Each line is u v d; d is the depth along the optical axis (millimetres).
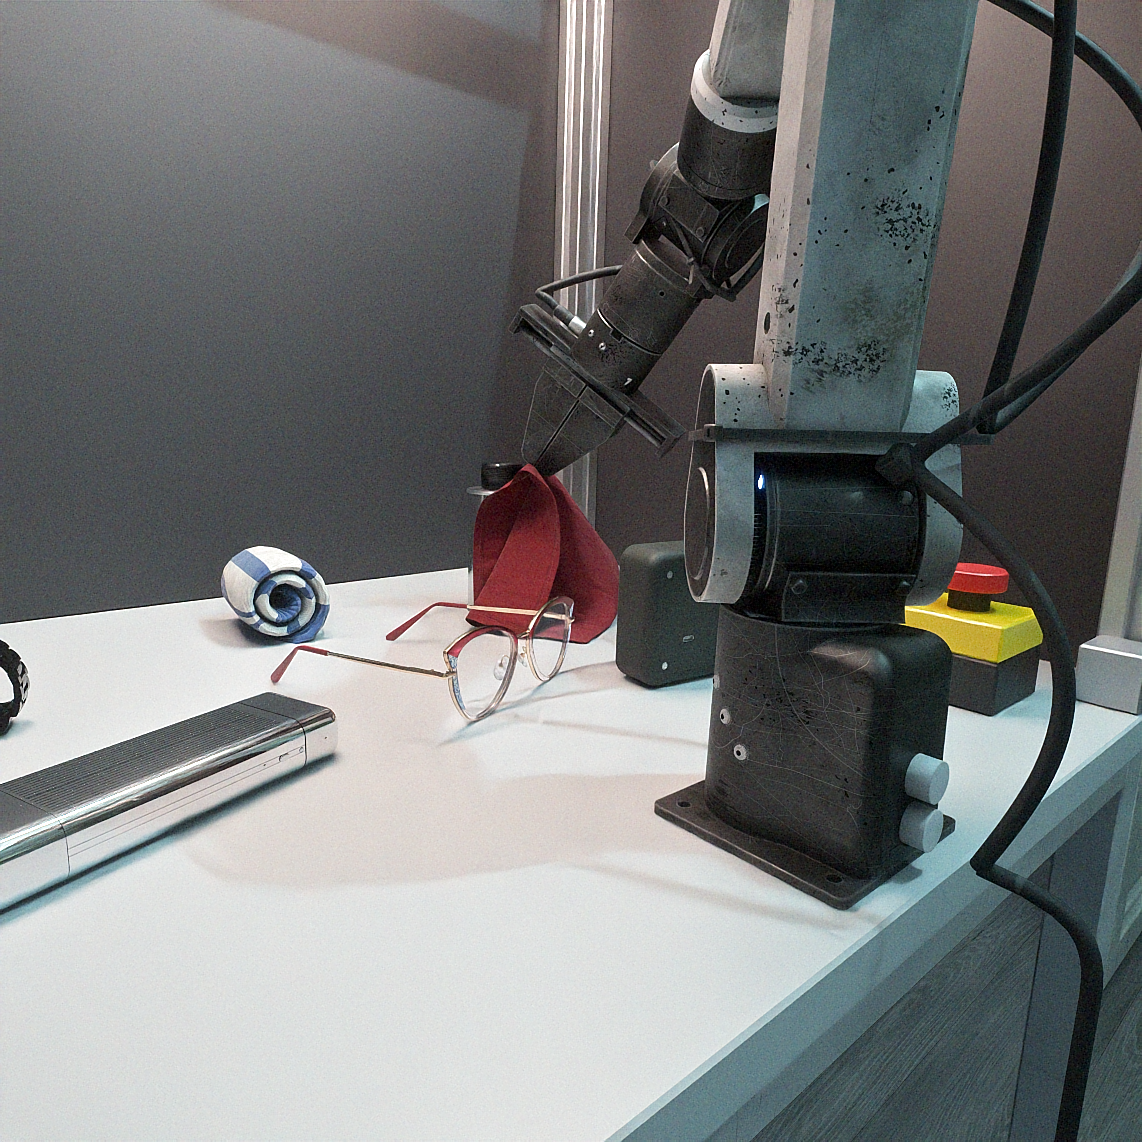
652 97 791
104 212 589
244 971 234
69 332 587
